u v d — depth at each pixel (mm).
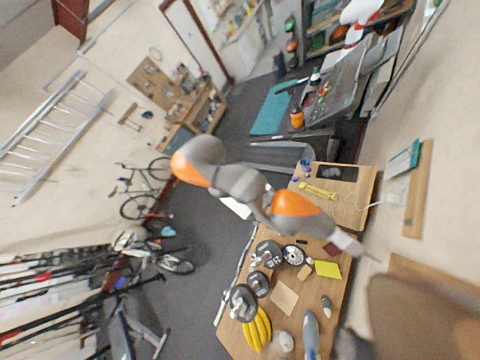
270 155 1914
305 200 349
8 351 1819
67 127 1724
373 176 631
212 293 1609
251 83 3405
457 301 121
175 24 2457
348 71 639
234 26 3147
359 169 708
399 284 218
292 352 559
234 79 3868
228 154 2619
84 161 1924
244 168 368
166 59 2406
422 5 897
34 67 1443
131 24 1942
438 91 452
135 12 1942
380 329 205
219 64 3434
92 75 1776
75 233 2046
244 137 2598
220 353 1317
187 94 2859
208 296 1617
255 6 3258
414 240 354
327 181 761
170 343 1603
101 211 2230
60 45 1532
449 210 290
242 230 1768
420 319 209
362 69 544
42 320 1157
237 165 382
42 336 2052
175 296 1845
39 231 1762
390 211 502
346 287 660
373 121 1176
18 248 1665
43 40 1444
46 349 1915
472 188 260
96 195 2126
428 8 709
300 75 2558
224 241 1832
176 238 2326
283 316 622
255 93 3098
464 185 276
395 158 524
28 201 1634
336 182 736
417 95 581
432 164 377
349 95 551
